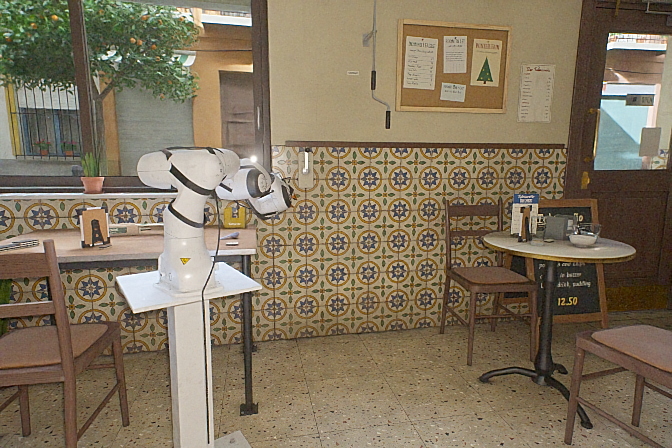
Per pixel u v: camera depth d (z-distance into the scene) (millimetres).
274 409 1824
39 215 2163
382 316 2646
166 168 1130
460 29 2460
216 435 1655
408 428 1700
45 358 1341
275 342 2491
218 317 2431
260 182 1445
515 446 1605
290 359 2278
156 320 2361
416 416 1779
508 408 1846
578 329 2724
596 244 1820
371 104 2429
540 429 1708
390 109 2457
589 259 1591
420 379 2078
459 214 2534
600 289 2450
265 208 1833
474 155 2611
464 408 1841
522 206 1976
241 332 2473
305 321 2545
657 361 1342
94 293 2273
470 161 2611
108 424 1731
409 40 2407
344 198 2480
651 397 1958
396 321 2672
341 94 2385
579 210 2478
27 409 1654
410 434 1663
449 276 2465
